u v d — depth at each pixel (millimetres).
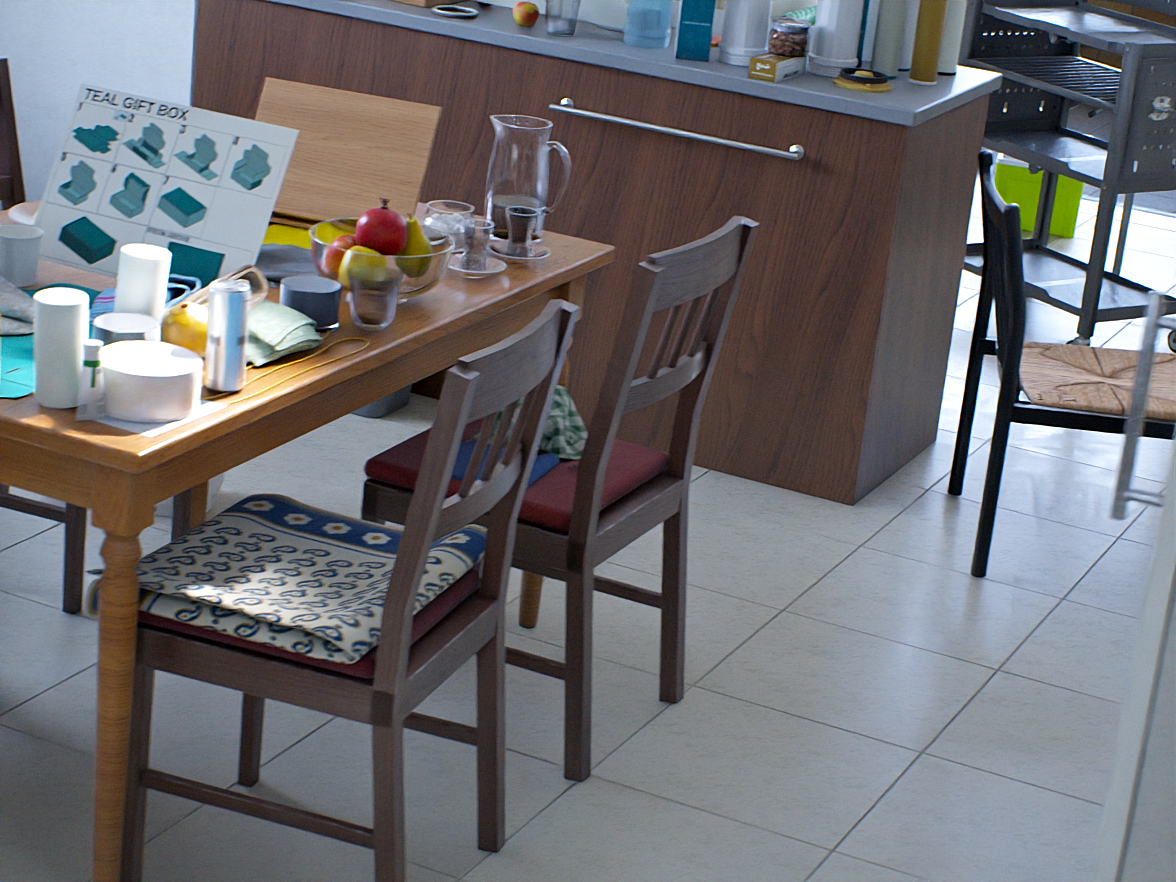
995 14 7145
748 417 5862
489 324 4496
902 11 5758
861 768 4541
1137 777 1866
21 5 6447
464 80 5959
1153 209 8952
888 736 4678
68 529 4758
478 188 6015
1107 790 4560
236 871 3970
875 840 4288
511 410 3674
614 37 5938
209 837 4062
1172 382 5607
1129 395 5483
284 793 4228
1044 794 4519
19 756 4254
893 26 5762
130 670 3665
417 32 5981
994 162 9431
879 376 5759
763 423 5850
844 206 5632
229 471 5605
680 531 4611
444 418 3481
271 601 3681
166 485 3666
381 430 5960
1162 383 5596
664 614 4668
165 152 4196
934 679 4941
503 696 4053
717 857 4175
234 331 3713
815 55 5760
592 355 5996
